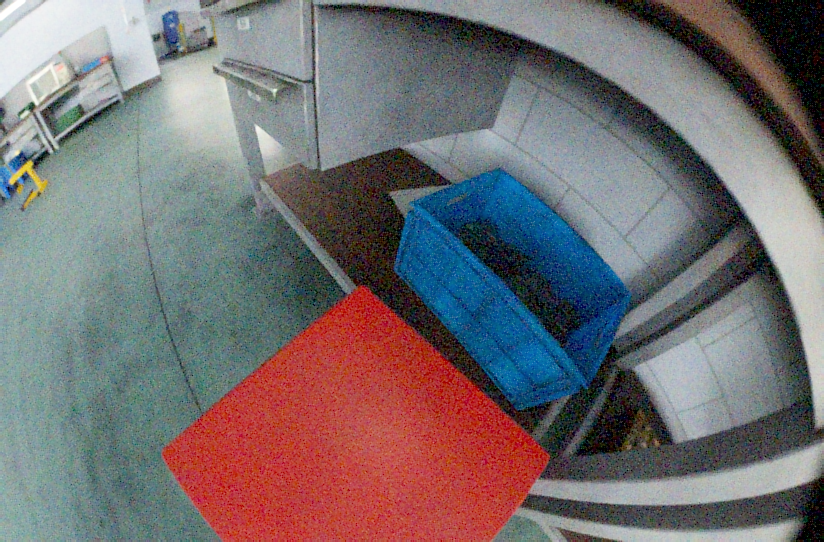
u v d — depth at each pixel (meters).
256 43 0.275
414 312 0.607
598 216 0.524
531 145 0.575
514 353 0.445
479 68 0.373
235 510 0.185
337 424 0.232
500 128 0.618
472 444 0.228
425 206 0.481
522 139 0.586
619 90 0.257
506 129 0.605
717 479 0.062
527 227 0.579
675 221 0.335
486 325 0.477
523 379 0.455
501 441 0.229
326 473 0.211
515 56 0.373
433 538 0.186
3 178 1.131
